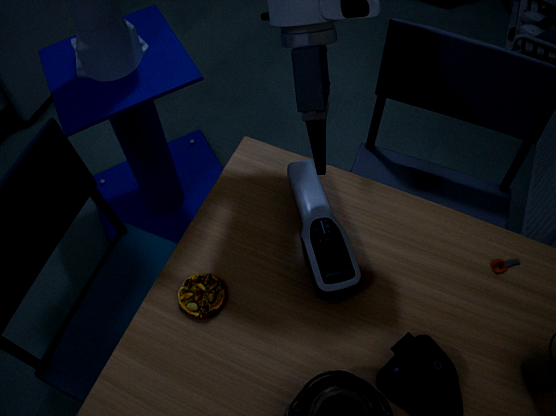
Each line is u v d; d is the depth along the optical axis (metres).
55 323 1.455
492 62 0.895
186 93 1.949
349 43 2.085
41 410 1.313
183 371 0.656
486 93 0.953
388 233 0.760
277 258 0.743
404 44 0.946
